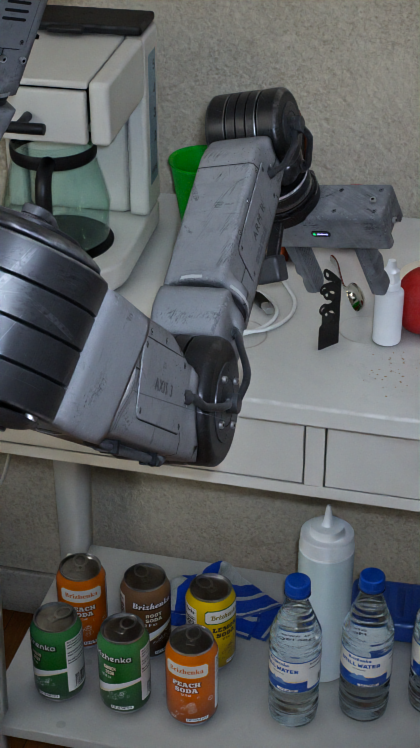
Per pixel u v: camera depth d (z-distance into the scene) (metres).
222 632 1.772
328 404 1.331
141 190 1.589
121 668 1.696
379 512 1.951
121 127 1.442
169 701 1.719
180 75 1.683
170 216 1.692
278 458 1.412
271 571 2.054
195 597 1.754
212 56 1.661
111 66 1.416
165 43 1.667
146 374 0.867
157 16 1.652
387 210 1.250
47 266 0.680
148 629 1.792
